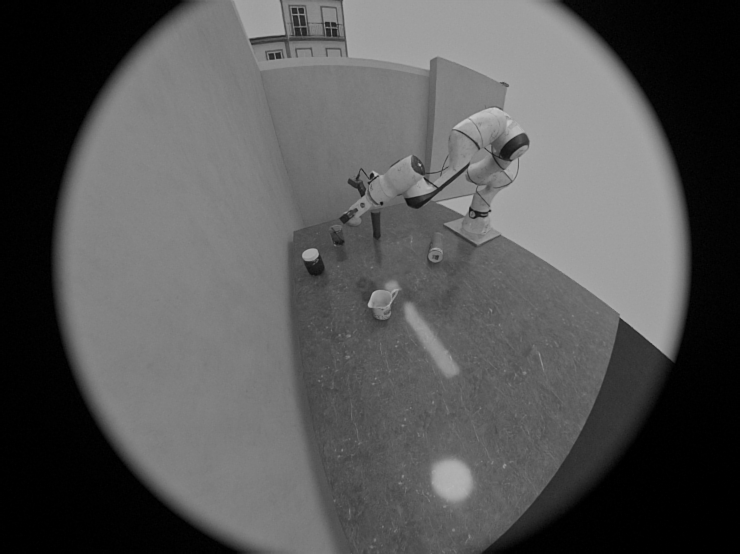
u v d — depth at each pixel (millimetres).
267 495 113
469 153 394
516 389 294
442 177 465
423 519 138
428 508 152
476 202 761
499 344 396
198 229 227
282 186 1418
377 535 122
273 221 792
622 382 537
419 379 363
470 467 196
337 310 554
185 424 91
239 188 449
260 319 365
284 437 227
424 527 127
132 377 66
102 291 63
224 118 380
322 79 1624
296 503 138
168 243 156
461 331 450
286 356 420
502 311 478
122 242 90
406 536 118
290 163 2172
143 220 119
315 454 279
